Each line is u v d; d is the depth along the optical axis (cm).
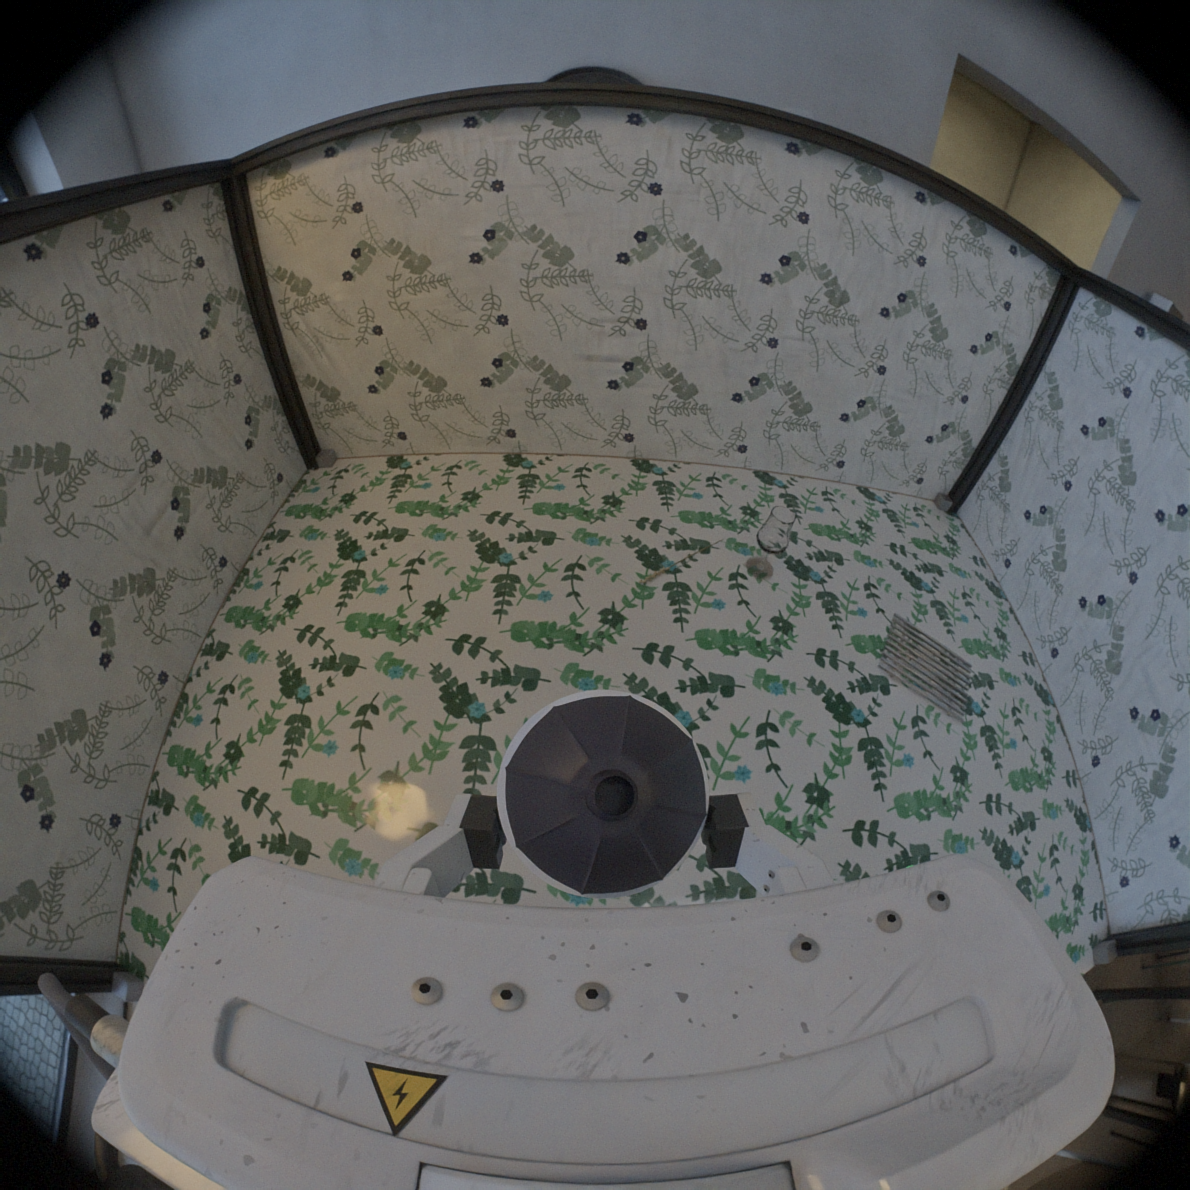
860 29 35.2
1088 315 43.5
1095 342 44.3
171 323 41.5
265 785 51.6
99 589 38.6
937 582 85.0
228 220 42.8
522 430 95.4
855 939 6.5
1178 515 33.6
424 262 62.9
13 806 19.0
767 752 60.9
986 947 5.3
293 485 91.2
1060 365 56.4
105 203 17.1
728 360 80.4
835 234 55.7
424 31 41.0
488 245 61.6
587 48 51.2
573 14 42.1
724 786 57.7
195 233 37.2
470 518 86.4
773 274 64.5
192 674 60.3
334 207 50.1
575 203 55.9
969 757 59.9
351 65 44.2
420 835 51.0
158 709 51.4
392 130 40.2
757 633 73.5
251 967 5.2
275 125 51.9
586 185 53.1
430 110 36.7
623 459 101.3
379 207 52.3
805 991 5.7
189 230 35.5
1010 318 58.4
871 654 72.2
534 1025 5.4
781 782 58.1
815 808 55.8
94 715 36.7
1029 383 66.8
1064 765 57.5
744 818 11.6
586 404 90.2
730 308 71.3
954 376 74.3
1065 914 39.4
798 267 62.6
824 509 96.1
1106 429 48.0
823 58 45.8
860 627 75.7
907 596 81.5
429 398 87.5
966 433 85.7
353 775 54.7
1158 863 29.4
